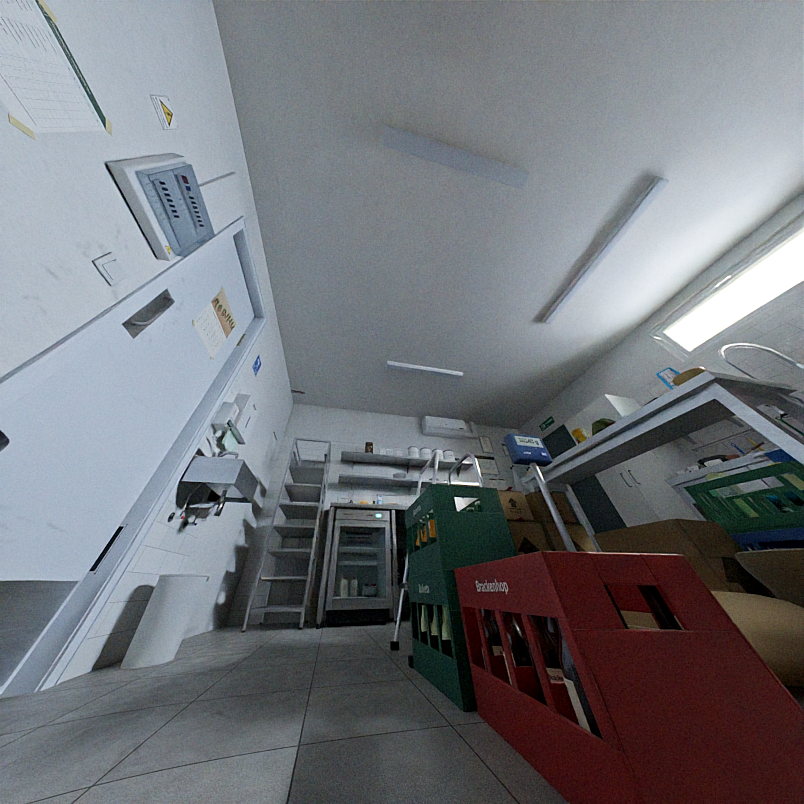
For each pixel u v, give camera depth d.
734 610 0.508
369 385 3.485
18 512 0.748
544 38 1.339
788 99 1.562
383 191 1.803
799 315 1.833
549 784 0.347
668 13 1.314
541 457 1.178
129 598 1.090
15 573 0.762
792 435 0.794
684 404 1.025
